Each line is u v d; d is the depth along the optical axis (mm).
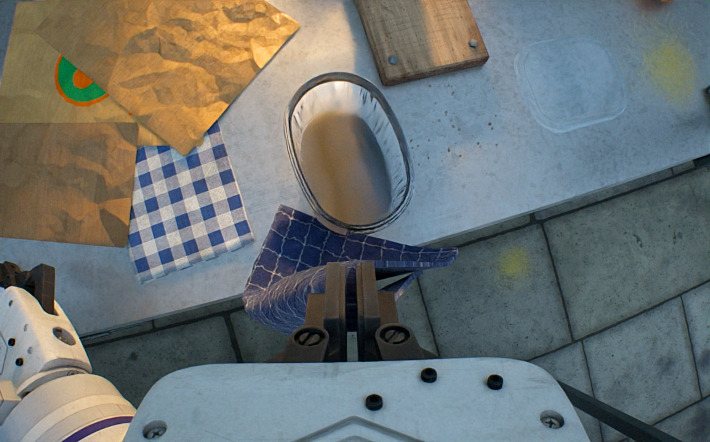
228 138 456
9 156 439
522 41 486
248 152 455
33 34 458
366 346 139
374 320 140
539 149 471
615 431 1294
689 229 1391
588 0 500
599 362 1320
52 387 253
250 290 425
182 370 100
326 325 141
